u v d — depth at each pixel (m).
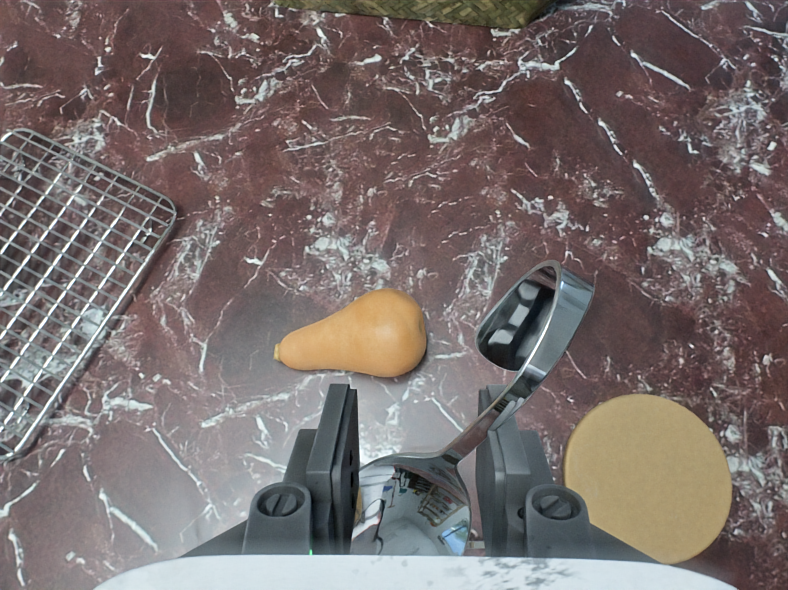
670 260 0.511
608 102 0.559
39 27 0.600
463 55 0.578
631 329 0.494
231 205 0.537
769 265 0.508
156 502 0.463
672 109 0.555
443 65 0.576
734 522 0.449
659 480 0.447
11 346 0.503
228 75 0.578
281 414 0.481
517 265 0.513
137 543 0.454
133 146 0.557
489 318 0.167
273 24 0.595
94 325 0.506
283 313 0.506
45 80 0.581
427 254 0.518
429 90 0.568
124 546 0.454
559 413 0.476
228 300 0.510
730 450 0.464
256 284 0.514
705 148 0.542
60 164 0.553
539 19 0.589
